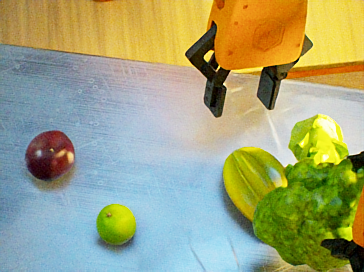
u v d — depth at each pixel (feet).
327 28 4.931
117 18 4.958
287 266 3.938
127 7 4.980
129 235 3.882
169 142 4.136
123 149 4.125
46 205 4.037
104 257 3.956
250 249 3.965
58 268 3.940
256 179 3.848
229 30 3.551
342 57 4.872
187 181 4.072
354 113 4.180
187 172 4.087
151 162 4.104
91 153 4.120
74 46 4.901
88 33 4.928
